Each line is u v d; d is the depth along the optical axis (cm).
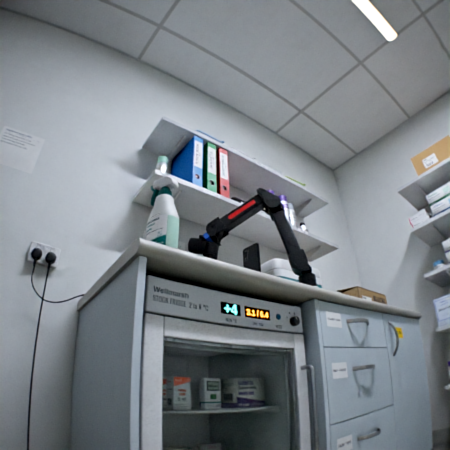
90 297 90.1
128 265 69.3
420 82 193.0
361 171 260.5
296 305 98.5
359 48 176.2
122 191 139.1
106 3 148.1
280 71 197.9
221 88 211.1
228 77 202.9
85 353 84.2
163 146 155.0
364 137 249.6
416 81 192.9
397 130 235.6
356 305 105.2
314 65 192.0
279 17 162.0
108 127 149.4
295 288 87.2
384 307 116.4
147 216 141.7
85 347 85.7
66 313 102.0
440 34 153.6
